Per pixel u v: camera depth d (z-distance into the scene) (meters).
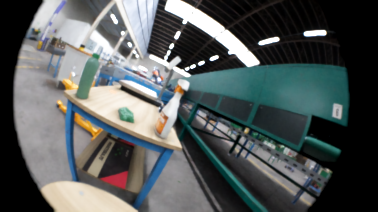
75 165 0.332
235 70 1.339
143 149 1.036
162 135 0.422
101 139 0.775
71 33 3.957
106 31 11.801
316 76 0.274
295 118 0.425
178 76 27.385
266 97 0.750
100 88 0.592
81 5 3.857
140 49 17.519
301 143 0.306
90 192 0.114
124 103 0.602
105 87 0.684
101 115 0.321
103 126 0.348
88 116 0.324
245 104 0.973
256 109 0.815
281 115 0.554
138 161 0.809
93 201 0.095
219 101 1.419
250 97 0.938
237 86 1.190
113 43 16.300
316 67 0.267
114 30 11.150
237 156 2.615
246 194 0.466
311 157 0.514
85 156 0.474
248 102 0.945
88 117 0.325
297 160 5.160
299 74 0.448
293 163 0.323
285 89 0.573
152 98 0.960
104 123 0.348
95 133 0.942
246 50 13.487
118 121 0.362
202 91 2.048
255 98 0.871
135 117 0.495
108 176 0.444
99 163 0.492
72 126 0.314
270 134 0.585
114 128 0.362
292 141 0.384
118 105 0.515
